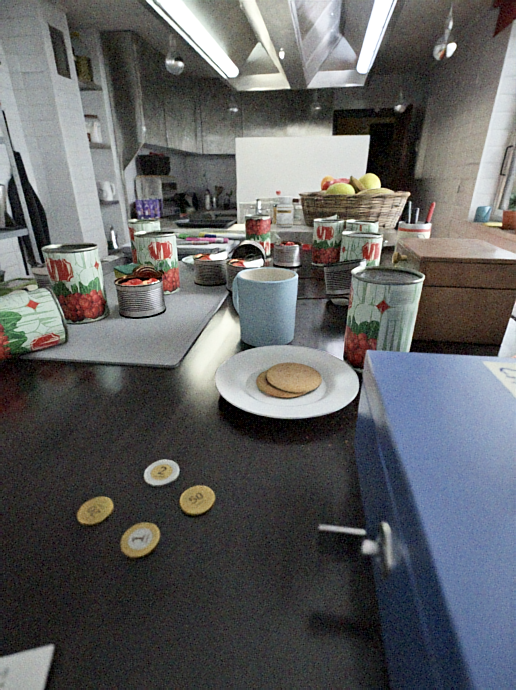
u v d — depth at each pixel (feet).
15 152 8.822
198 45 7.359
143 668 0.540
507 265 1.445
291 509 0.799
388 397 0.685
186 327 1.753
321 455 0.955
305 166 10.835
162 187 13.829
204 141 15.674
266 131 15.106
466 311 1.548
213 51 7.778
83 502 0.817
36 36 8.251
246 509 0.799
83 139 9.849
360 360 1.334
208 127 15.418
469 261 1.463
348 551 0.591
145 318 1.867
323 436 1.026
